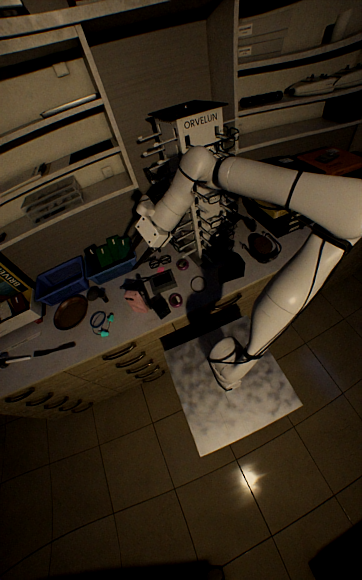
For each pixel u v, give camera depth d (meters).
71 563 0.989
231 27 0.538
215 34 0.604
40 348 0.947
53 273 1.140
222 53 0.620
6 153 0.672
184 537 0.985
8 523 1.133
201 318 1.079
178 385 0.778
